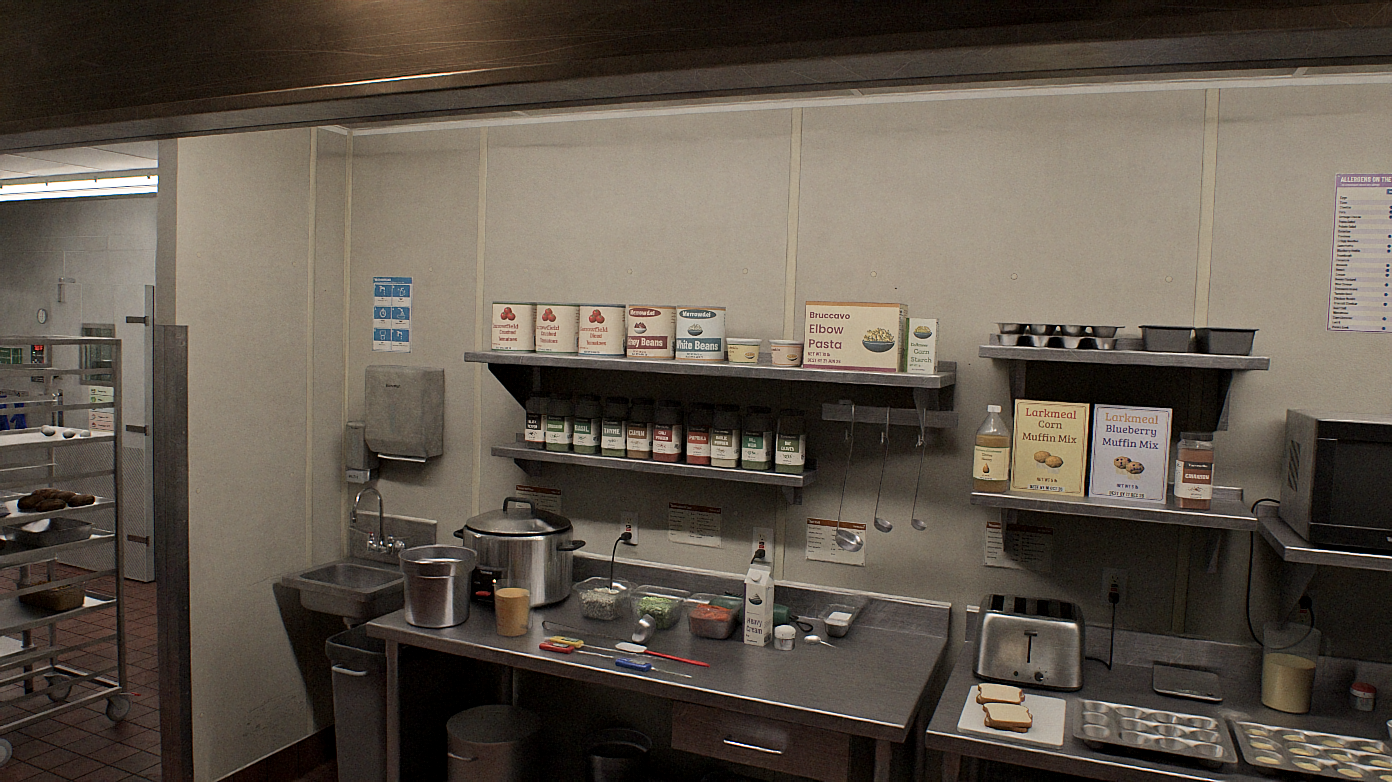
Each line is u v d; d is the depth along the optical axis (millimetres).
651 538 3358
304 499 3697
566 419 3304
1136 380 2726
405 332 3734
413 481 3756
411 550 3000
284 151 3500
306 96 673
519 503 3562
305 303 3645
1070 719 2330
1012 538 2879
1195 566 2686
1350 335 2508
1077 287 2777
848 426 3065
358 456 3740
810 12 579
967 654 2801
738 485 3222
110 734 4007
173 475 3153
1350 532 2166
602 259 3383
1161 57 491
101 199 6387
